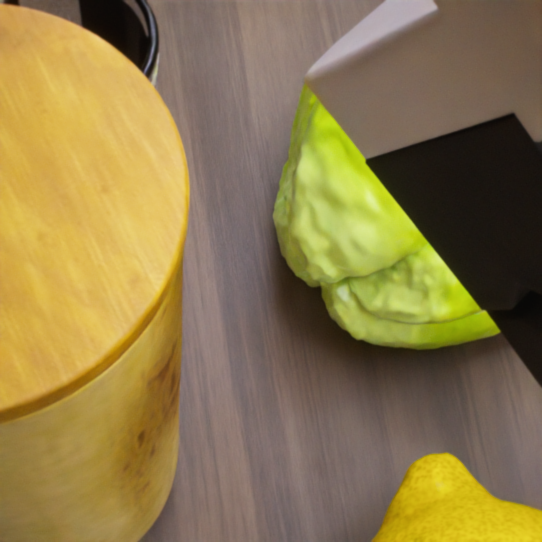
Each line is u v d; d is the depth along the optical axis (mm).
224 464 350
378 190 312
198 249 377
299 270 351
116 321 223
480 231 63
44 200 233
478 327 337
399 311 328
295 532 342
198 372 361
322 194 319
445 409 357
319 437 353
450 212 64
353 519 344
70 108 241
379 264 318
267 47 406
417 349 350
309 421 355
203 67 403
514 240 61
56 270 227
